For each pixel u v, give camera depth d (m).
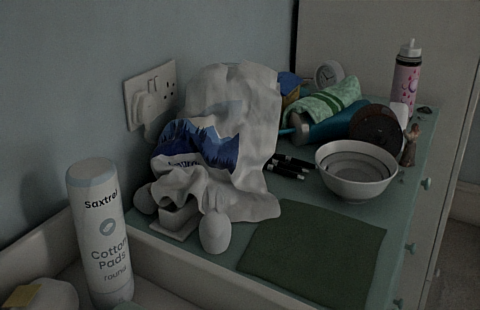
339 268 0.619
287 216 0.728
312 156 0.921
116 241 0.515
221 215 0.622
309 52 1.331
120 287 0.542
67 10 0.588
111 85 0.692
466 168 2.082
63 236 0.609
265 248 0.658
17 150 0.562
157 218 0.721
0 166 0.545
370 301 0.572
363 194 0.721
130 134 0.759
